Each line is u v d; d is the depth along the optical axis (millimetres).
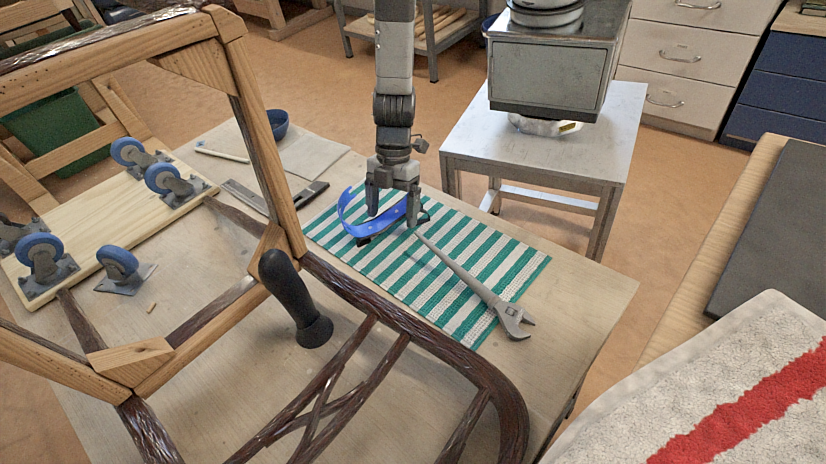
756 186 381
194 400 685
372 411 638
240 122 593
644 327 1265
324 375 617
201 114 2521
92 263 905
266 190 663
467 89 2344
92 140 2110
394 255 841
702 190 1614
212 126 2407
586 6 906
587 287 740
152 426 566
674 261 1411
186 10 476
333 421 579
